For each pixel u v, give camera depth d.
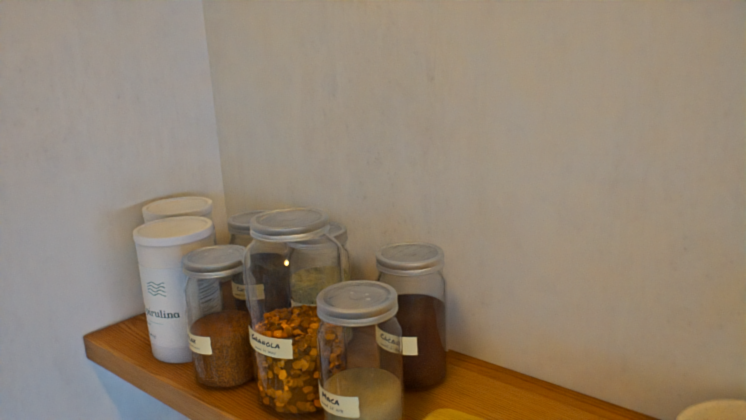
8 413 0.944
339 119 0.947
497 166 0.792
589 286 0.751
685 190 0.656
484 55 0.767
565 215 0.749
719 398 0.685
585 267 0.748
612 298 0.736
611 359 0.755
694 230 0.660
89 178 0.984
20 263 0.925
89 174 0.983
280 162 1.057
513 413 0.753
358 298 0.671
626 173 0.691
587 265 0.746
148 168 1.058
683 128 0.643
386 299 0.665
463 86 0.796
